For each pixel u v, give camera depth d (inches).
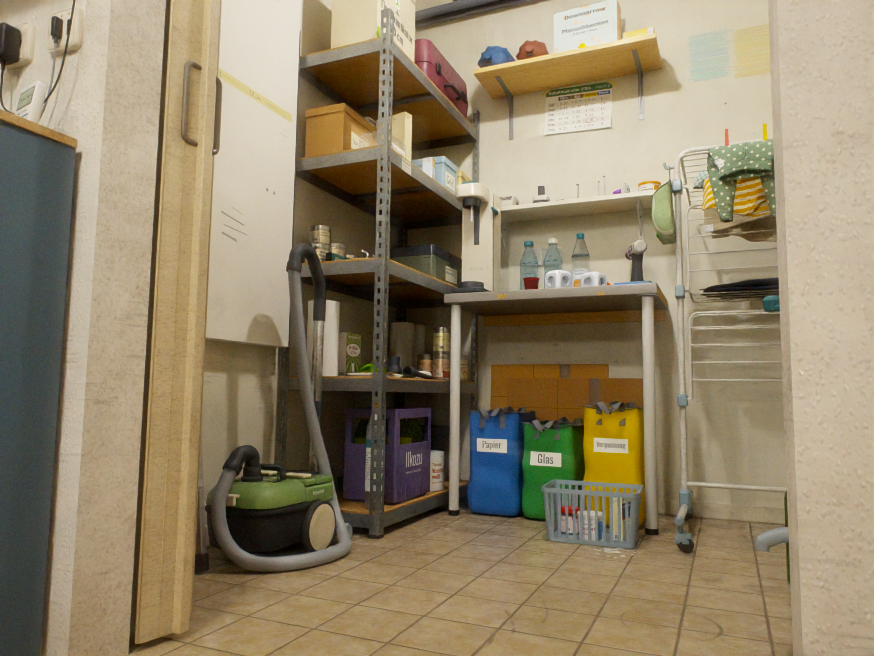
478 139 120.35
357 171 97.45
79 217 44.69
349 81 101.55
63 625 41.59
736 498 98.44
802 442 25.84
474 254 105.85
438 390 100.70
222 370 80.81
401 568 68.44
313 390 83.87
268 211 86.18
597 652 46.85
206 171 51.40
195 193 51.09
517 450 97.94
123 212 45.96
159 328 48.15
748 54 103.71
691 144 106.02
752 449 98.19
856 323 25.48
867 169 25.82
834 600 24.91
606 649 47.42
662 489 102.82
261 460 87.10
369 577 64.96
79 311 43.78
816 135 26.68
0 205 39.87
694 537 85.47
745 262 101.05
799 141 26.91
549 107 116.51
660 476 103.13
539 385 111.68
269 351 89.26
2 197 40.00
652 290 88.73
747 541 83.54
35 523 41.33
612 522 79.28
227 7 80.01
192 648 46.54
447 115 113.50
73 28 46.13
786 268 27.04
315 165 91.51
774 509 95.85
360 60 95.07
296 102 92.59
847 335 25.56
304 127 98.29
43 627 42.31
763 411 98.08
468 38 124.64
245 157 82.28
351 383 85.73
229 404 81.79
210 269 76.11
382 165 86.85
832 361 25.69
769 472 96.98
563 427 94.67
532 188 116.46
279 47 89.33
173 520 48.38
